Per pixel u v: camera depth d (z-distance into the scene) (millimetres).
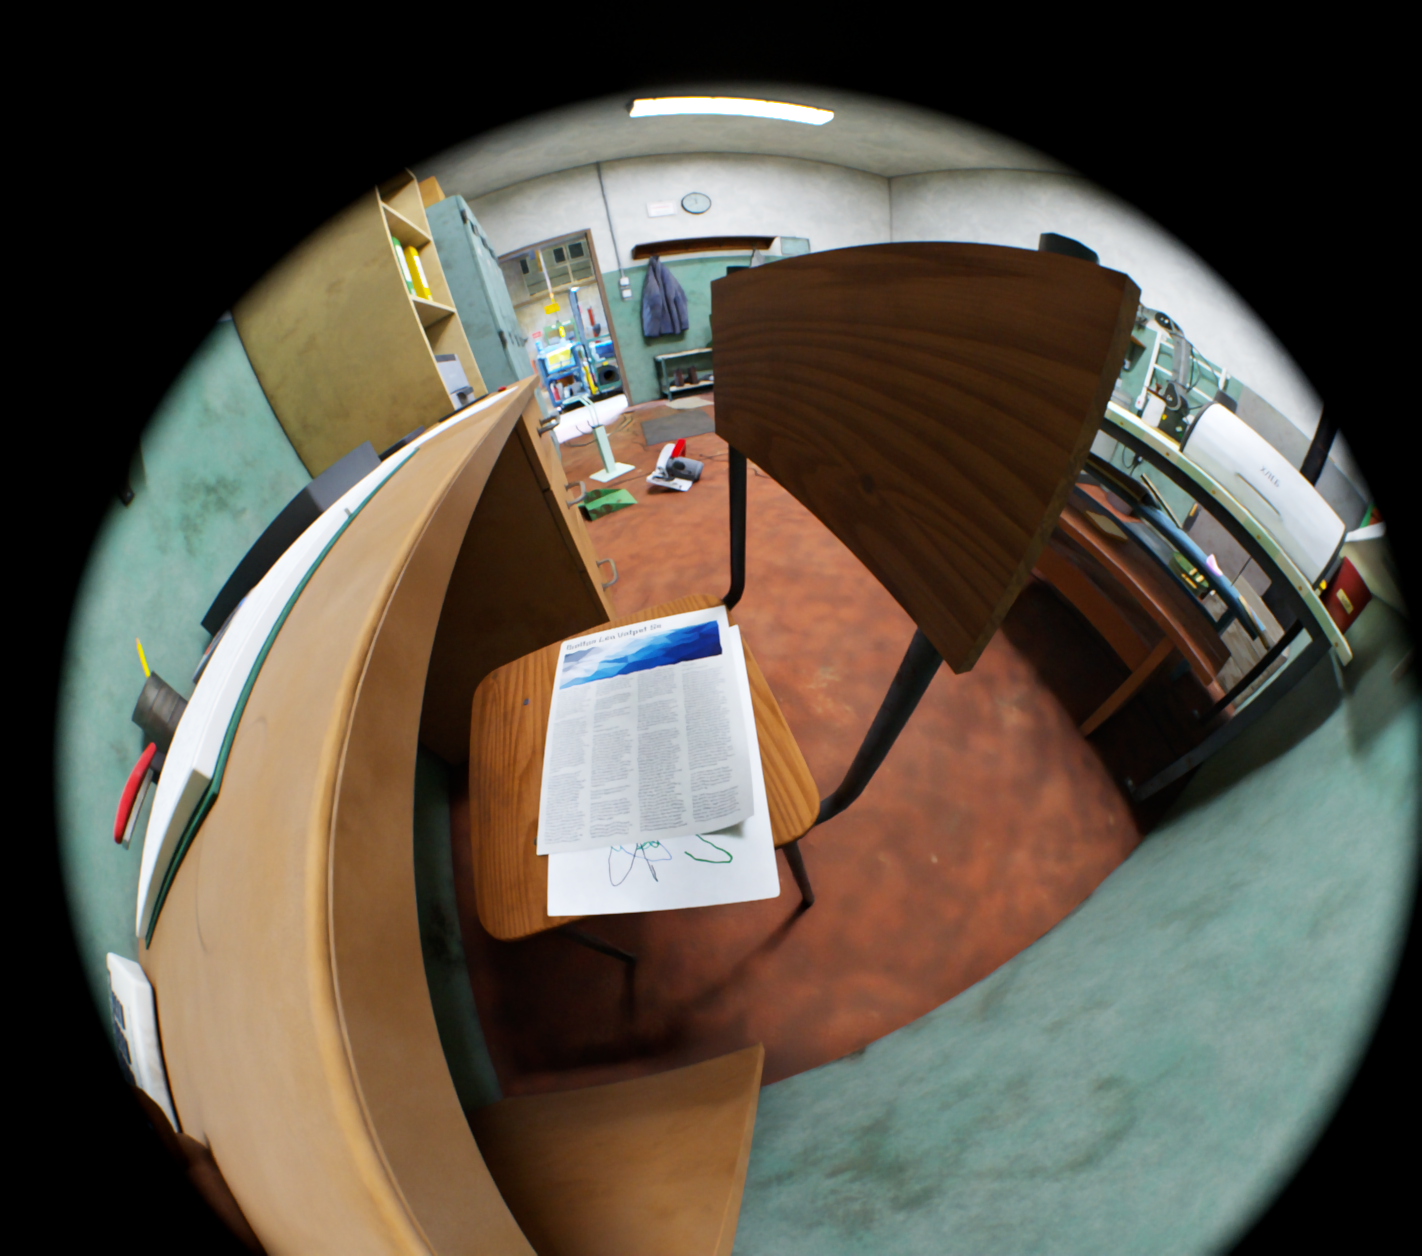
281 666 61
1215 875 257
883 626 1017
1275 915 102
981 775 805
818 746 873
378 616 59
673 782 363
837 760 855
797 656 990
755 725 383
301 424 246
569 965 708
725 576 1162
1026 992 436
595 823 353
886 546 163
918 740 857
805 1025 629
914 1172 194
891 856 752
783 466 220
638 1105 421
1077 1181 85
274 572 138
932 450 108
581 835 349
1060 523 602
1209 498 235
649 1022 652
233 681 55
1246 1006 78
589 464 1865
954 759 828
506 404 215
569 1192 179
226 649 78
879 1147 258
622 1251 103
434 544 86
